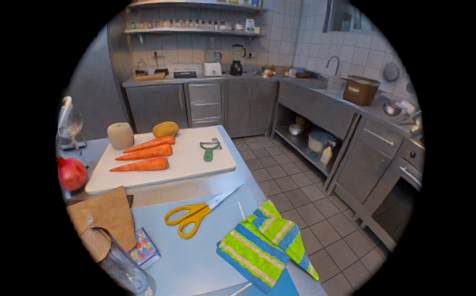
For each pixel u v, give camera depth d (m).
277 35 2.375
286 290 0.222
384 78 1.419
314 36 2.156
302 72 2.191
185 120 1.946
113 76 1.319
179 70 1.748
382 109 1.195
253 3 1.899
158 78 1.619
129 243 0.237
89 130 1.470
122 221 0.288
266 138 2.519
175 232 0.296
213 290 0.219
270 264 0.246
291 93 1.864
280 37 2.406
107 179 0.379
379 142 1.044
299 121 2.284
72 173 0.317
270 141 2.444
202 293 0.214
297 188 1.636
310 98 1.596
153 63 2.036
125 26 1.615
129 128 0.487
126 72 1.692
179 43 2.015
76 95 1.254
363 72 1.624
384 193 0.980
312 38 2.200
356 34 1.572
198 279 0.231
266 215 0.336
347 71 1.810
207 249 0.274
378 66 1.447
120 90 1.473
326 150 1.628
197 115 1.973
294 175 1.806
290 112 2.448
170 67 2.125
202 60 2.234
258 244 0.280
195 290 0.216
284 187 1.640
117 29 1.352
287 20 2.288
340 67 1.888
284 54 2.583
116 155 0.467
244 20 2.114
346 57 1.778
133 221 0.305
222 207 0.353
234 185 0.412
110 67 1.269
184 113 1.896
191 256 0.261
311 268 0.245
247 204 0.363
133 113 1.689
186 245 0.276
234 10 1.977
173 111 1.839
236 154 0.531
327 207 1.439
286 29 2.363
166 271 0.235
